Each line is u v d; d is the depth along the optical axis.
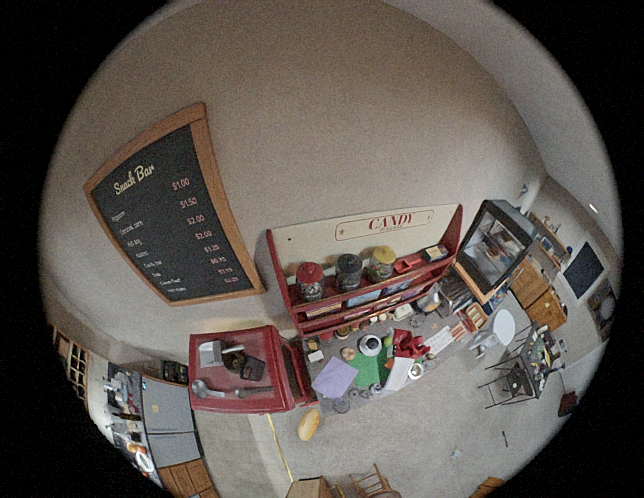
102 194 0.128
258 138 0.275
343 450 0.823
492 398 0.786
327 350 0.981
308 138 0.308
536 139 0.374
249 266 0.475
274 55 0.158
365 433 0.974
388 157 0.390
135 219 0.235
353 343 1.017
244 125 0.246
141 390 0.378
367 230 0.543
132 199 0.203
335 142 0.331
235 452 0.620
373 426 1.032
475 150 0.427
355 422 1.087
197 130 0.196
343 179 0.404
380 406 1.208
